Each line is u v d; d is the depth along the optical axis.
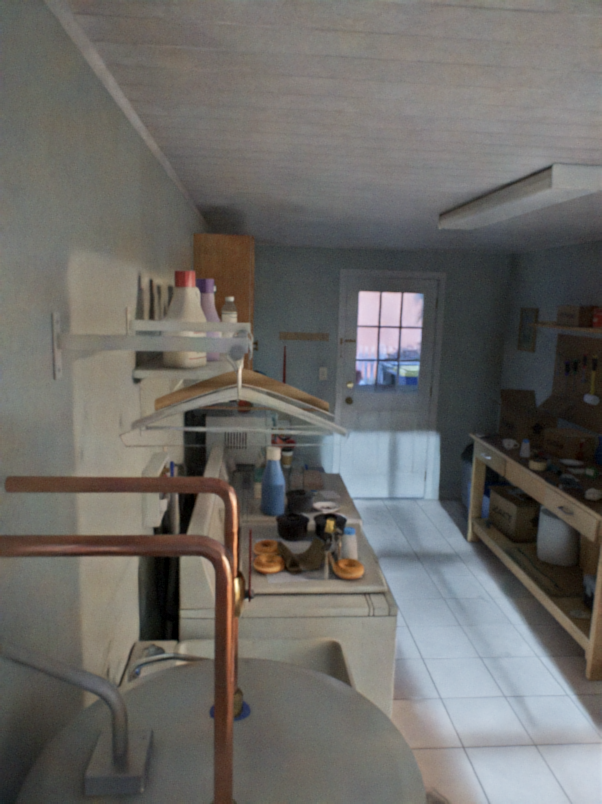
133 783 0.724
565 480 3.315
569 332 4.307
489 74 1.203
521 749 2.493
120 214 1.448
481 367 5.448
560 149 1.764
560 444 3.841
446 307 5.330
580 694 2.860
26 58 0.846
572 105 1.373
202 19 0.999
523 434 4.125
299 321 5.252
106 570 1.364
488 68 1.173
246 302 3.075
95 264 1.228
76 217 1.093
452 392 5.468
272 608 1.788
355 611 1.808
